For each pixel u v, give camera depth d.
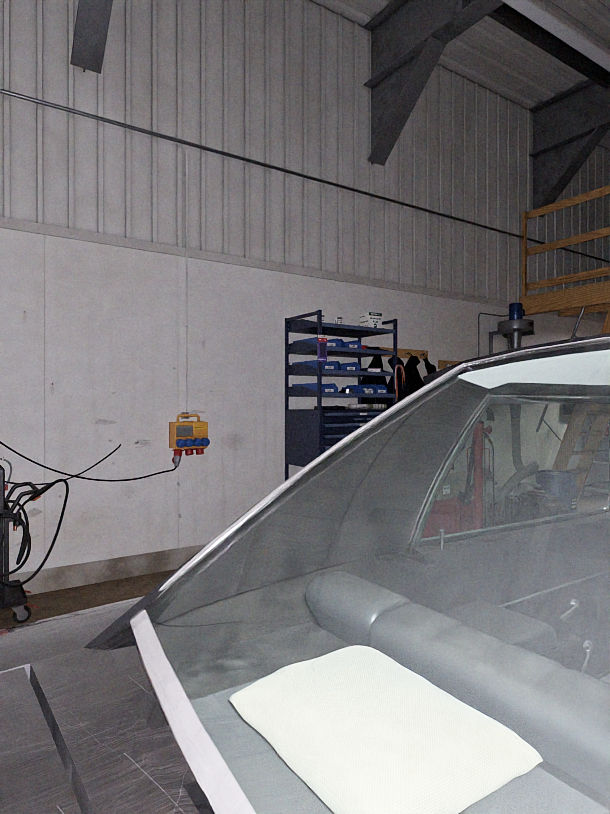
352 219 5.253
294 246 4.882
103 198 3.957
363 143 5.327
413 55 4.844
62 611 3.390
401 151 5.587
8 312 3.603
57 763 0.451
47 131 3.748
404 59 4.900
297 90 4.895
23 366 3.654
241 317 4.567
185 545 4.296
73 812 0.391
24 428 3.658
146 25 4.129
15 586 3.151
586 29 5.384
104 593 3.710
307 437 4.442
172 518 4.236
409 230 5.679
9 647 0.725
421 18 4.792
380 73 5.108
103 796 0.406
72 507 3.828
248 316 4.604
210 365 4.411
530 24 5.213
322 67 5.026
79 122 3.864
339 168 5.140
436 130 5.901
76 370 3.841
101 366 3.935
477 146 6.254
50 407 3.747
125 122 4.038
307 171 4.958
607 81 6.009
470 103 6.211
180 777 0.427
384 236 5.484
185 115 4.305
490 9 4.277
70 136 3.814
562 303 6.226
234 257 4.515
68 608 3.439
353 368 4.538
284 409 4.806
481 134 6.321
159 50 4.186
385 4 5.014
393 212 5.552
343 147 5.189
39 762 0.455
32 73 3.695
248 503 4.609
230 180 4.526
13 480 3.622
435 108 5.891
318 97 5.024
